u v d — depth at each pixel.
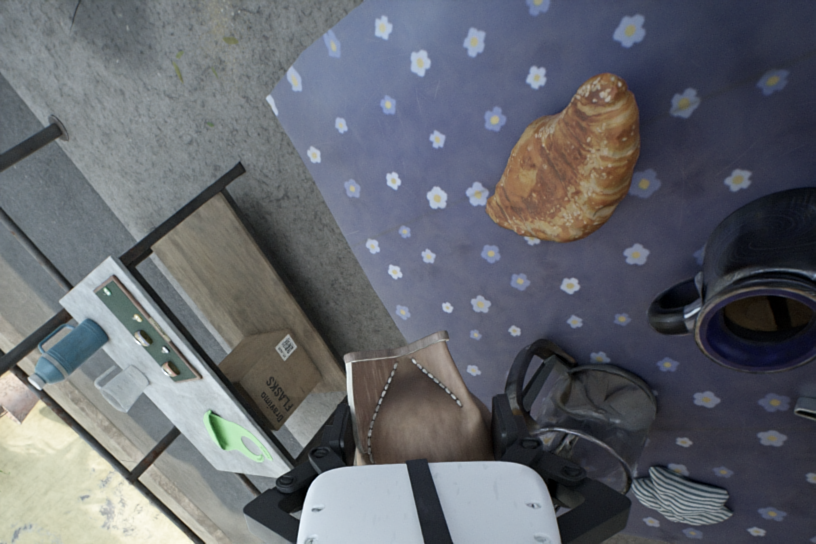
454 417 0.274
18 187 2.655
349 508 0.206
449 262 0.523
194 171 1.794
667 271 0.410
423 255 0.535
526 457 0.229
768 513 0.522
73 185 2.329
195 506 5.859
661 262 0.407
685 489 0.541
